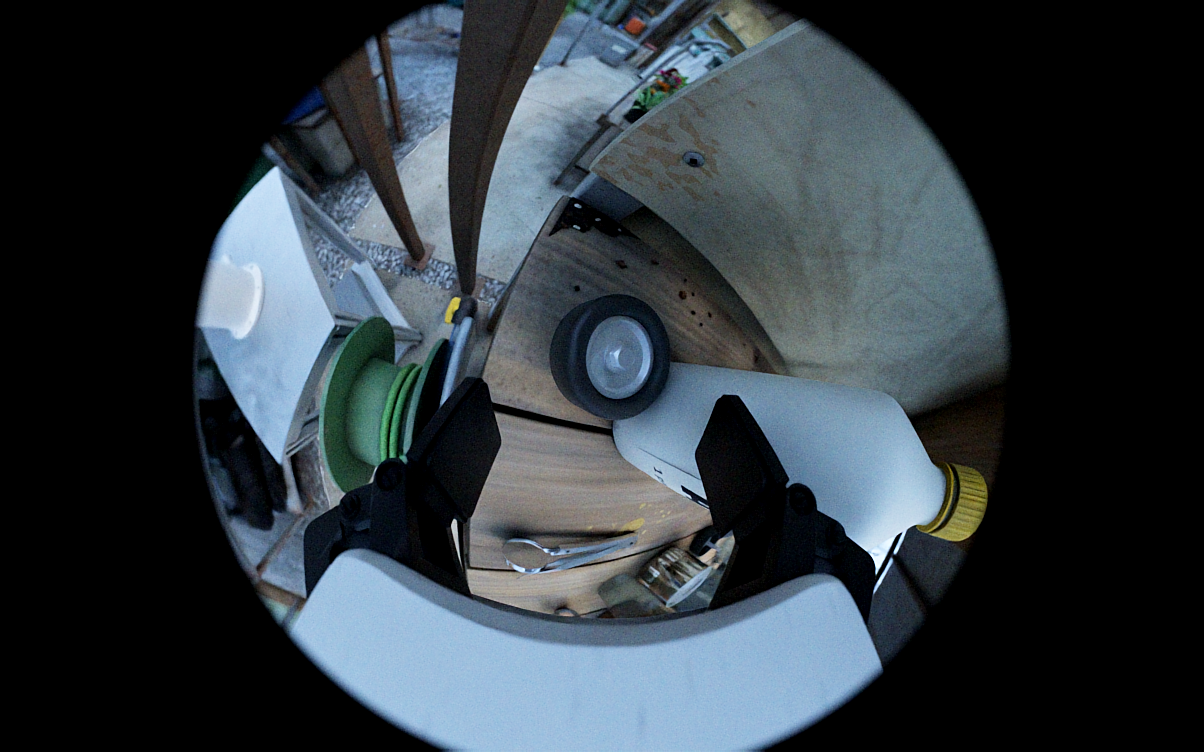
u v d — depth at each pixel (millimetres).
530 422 134
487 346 871
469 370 841
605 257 147
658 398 131
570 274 136
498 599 124
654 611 241
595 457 161
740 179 61
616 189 117
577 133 855
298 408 89
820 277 88
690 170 70
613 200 130
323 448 101
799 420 64
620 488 177
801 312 138
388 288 586
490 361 119
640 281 164
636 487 187
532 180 822
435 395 335
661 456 118
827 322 124
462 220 263
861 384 171
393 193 219
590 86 739
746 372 110
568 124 804
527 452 135
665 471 117
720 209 88
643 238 222
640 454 135
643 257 163
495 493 125
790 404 72
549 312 133
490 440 74
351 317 187
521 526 135
